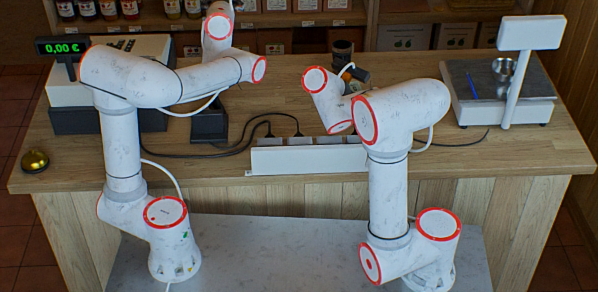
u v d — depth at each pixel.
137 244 1.965
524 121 2.192
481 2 3.594
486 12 3.530
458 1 3.481
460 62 2.293
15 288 2.854
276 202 2.206
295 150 1.979
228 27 1.869
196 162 2.086
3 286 2.862
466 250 1.942
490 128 2.198
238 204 2.205
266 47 3.660
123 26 3.450
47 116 2.256
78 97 2.103
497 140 2.154
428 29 3.586
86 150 2.130
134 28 3.460
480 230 1.998
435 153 2.111
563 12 3.146
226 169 2.062
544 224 2.342
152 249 1.819
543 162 2.078
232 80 1.792
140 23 3.468
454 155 2.103
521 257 2.463
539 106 2.151
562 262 2.940
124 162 1.722
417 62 2.475
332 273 1.884
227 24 1.865
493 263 2.481
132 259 1.925
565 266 2.924
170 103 1.588
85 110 2.114
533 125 2.208
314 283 1.859
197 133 2.154
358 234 1.989
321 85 1.871
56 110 2.113
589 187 2.944
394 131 1.469
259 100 2.314
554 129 2.193
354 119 1.536
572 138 2.160
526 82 2.207
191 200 2.182
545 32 1.925
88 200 2.161
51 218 2.211
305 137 2.035
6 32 4.331
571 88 3.091
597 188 2.871
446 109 1.522
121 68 1.552
